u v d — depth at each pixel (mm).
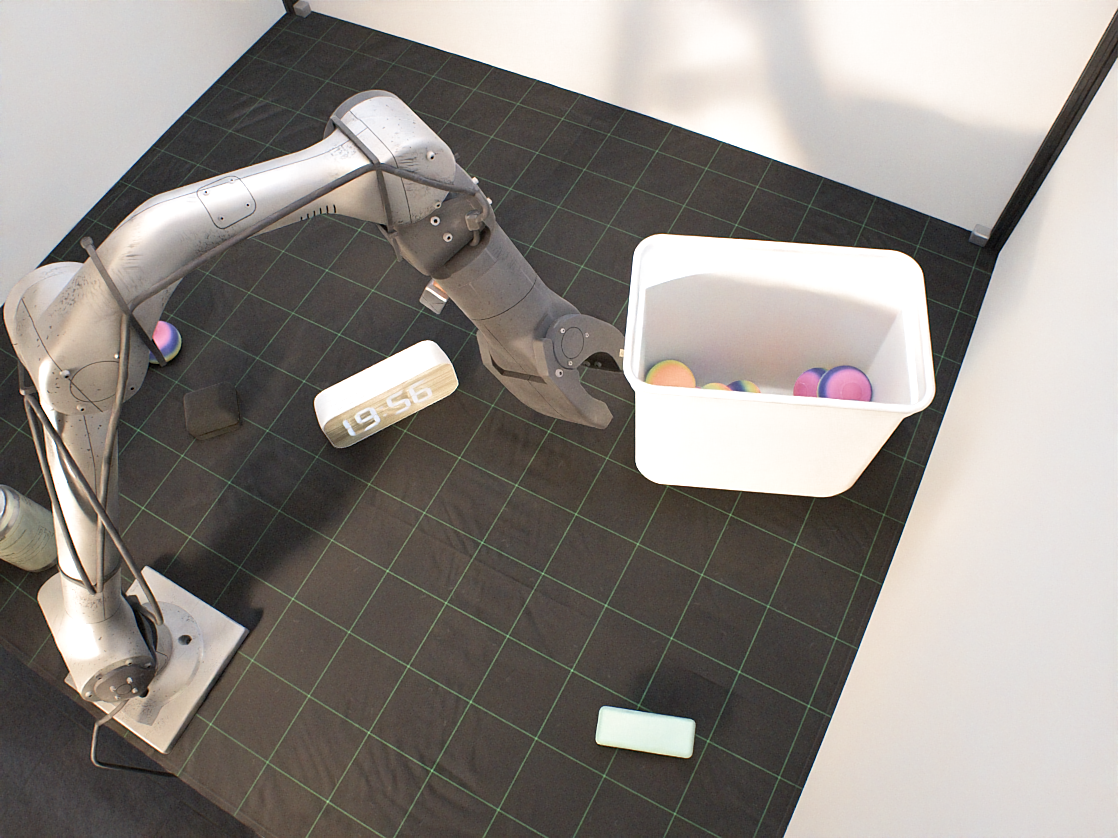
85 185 1062
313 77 1181
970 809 343
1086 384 444
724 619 796
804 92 952
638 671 777
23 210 992
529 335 654
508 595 817
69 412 463
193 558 848
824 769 674
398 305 984
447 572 830
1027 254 789
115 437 535
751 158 1066
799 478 799
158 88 1103
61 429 504
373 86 1164
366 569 835
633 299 687
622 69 1061
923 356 653
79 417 508
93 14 963
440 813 726
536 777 737
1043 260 700
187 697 769
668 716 734
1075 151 749
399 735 759
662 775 733
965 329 933
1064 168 772
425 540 847
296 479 885
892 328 727
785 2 866
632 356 666
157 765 1511
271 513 868
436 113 1131
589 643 791
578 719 759
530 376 693
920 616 595
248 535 858
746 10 898
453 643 797
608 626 798
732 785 726
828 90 933
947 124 891
